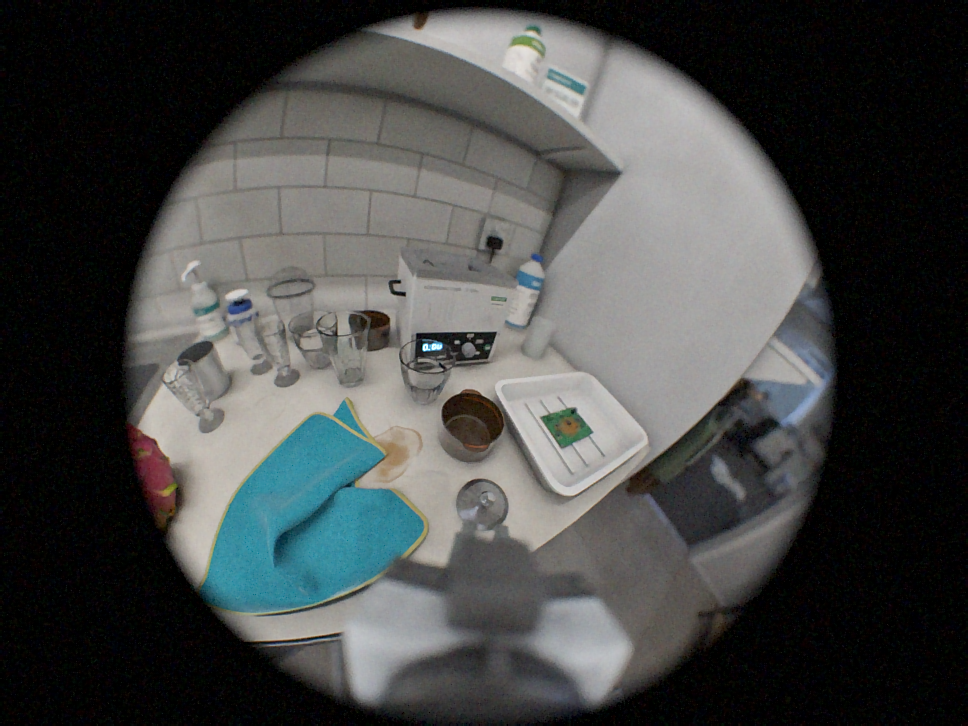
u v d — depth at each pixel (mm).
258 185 225
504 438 330
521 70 184
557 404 425
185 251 195
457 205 447
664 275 337
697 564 770
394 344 447
